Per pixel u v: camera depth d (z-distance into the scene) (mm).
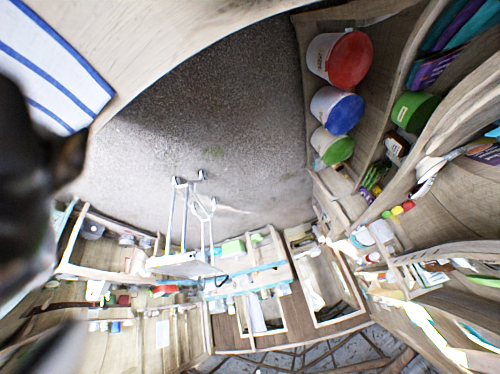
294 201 2413
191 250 3373
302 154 1537
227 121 1079
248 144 1294
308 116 1083
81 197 1320
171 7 118
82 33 111
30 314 839
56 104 150
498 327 398
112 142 979
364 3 270
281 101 1029
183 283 2377
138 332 1545
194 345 2268
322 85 897
